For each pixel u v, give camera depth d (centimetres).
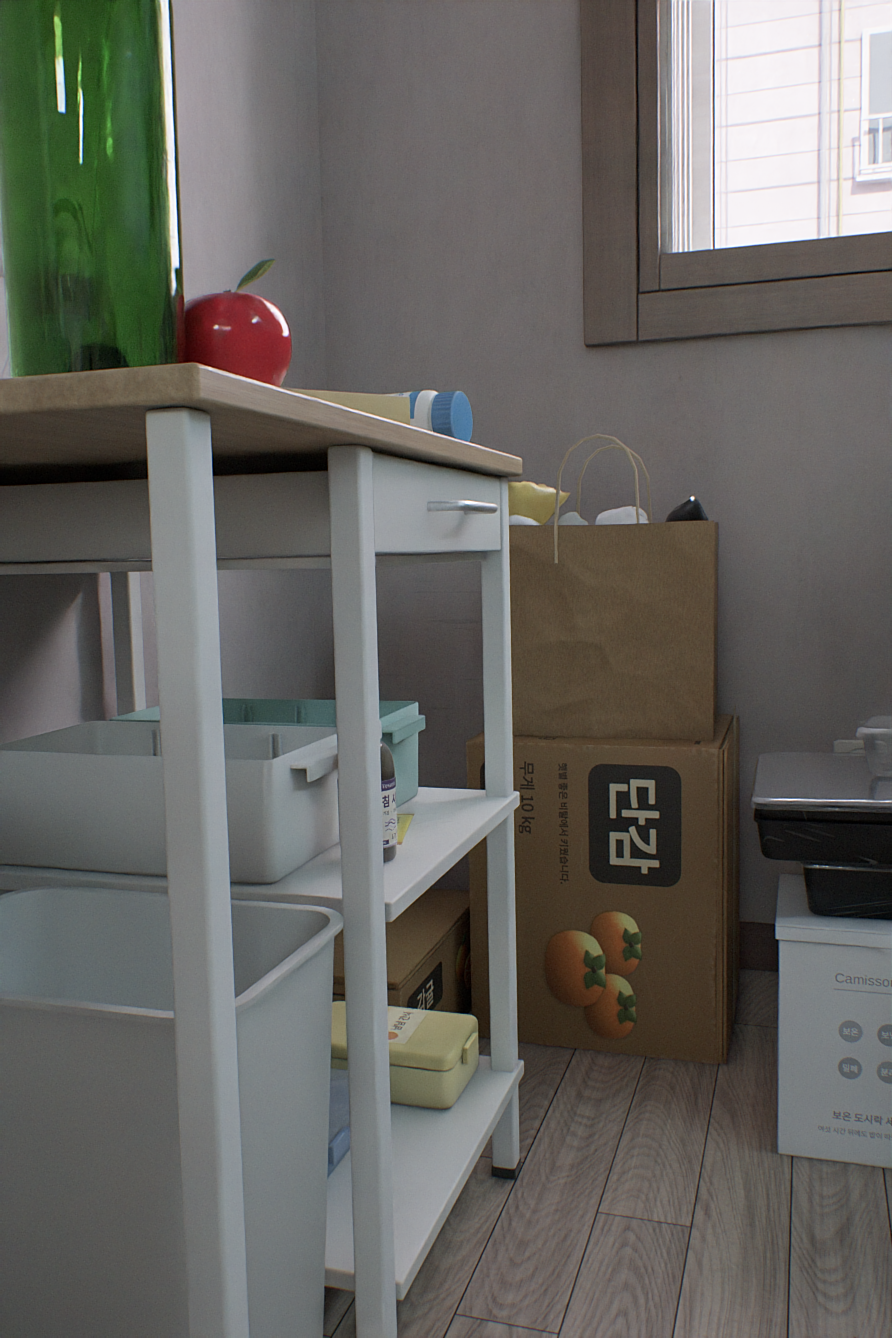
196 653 54.9
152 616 135.4
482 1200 112.8
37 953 84.7
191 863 56.1
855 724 164.2
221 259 150.6
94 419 58.4
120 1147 63.6
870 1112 116.7
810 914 120.0
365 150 178.0
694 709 142.4
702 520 147.7
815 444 162.0
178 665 55.2
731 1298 97.3
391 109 176.0
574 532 144.2
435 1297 98.3
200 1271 58.4
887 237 155.0
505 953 114.2
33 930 84.5
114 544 83.9
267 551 80.2
